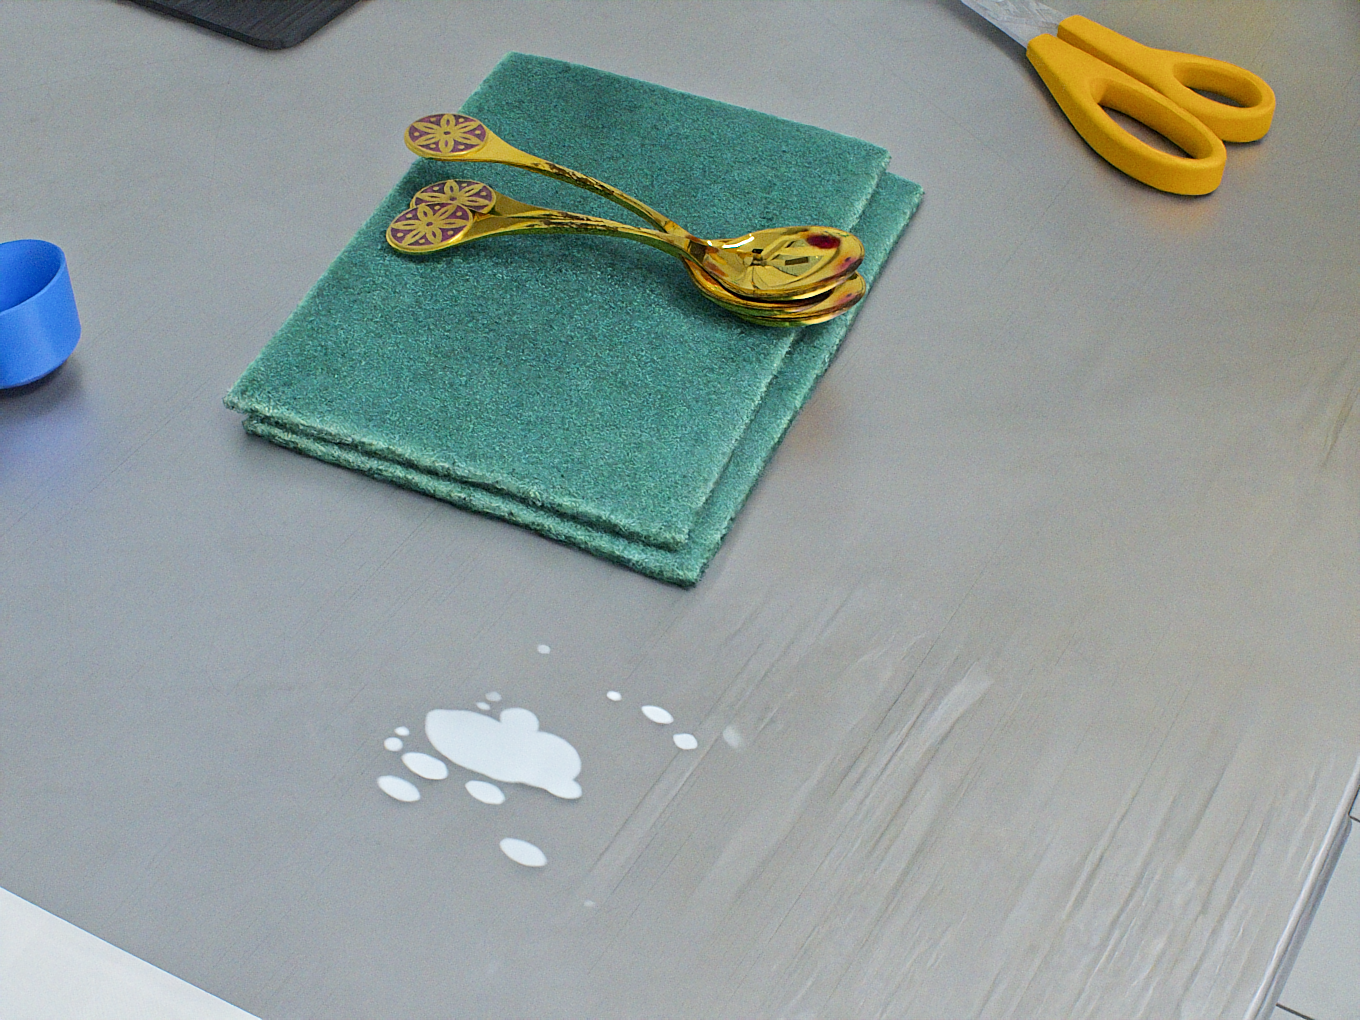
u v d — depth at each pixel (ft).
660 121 2.308
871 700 1.800
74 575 1.826
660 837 1.682
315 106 2.348
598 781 1.717
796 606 1.870
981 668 1.835
